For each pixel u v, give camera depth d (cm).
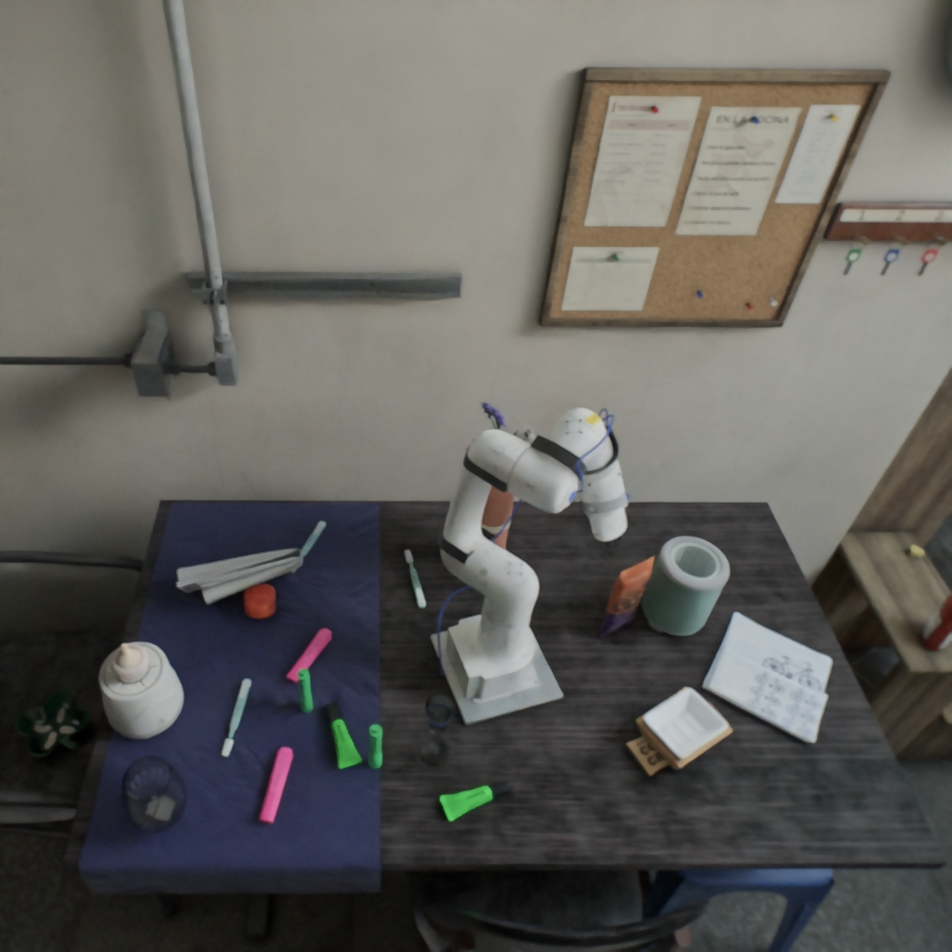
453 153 127.7
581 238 137.0
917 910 181.1
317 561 162.7
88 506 184.5
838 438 171.2
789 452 174.0
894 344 154.2
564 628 151.5
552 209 134.5
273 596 149.6
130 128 124.7
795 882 144.1
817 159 127.5
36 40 115.8
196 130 120.6
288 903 180.7
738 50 117.4
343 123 124.3
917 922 179.3
